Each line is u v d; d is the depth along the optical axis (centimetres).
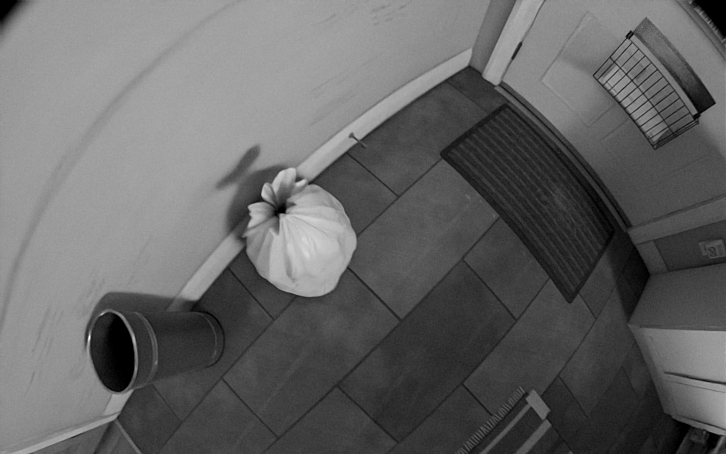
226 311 101.1
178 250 72.3
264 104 54.2
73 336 51.7
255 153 67.3
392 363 98.8
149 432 101.4
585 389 95.5
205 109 43.0
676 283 72.5
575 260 96.3
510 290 97.9
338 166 101.0
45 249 31.0
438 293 98.8
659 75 30.2
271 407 99.8
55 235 31.8
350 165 100.8
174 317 75.7
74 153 25.7
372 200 100.3
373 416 98.6
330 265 78.9
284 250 69.0
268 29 35.4
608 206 96.4
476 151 98.8
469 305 98.3
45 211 26.8
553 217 97.1
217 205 72.3
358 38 52.3
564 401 95.8
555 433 94.9
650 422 92.6
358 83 70.8
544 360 96.7
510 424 95.9
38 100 13.0
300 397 99.5
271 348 100.2
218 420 100.3
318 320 99.9
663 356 77.1
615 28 30.6
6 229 19.9
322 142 87.1
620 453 93.2
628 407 93.9
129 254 55.5
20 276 27.4
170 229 63.0
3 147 11.8
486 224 98.8
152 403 101.5
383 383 98.7
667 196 61.7
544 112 91.7
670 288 75.5
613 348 95.3
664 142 47.7
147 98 30.5
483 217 98.9
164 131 39.4
